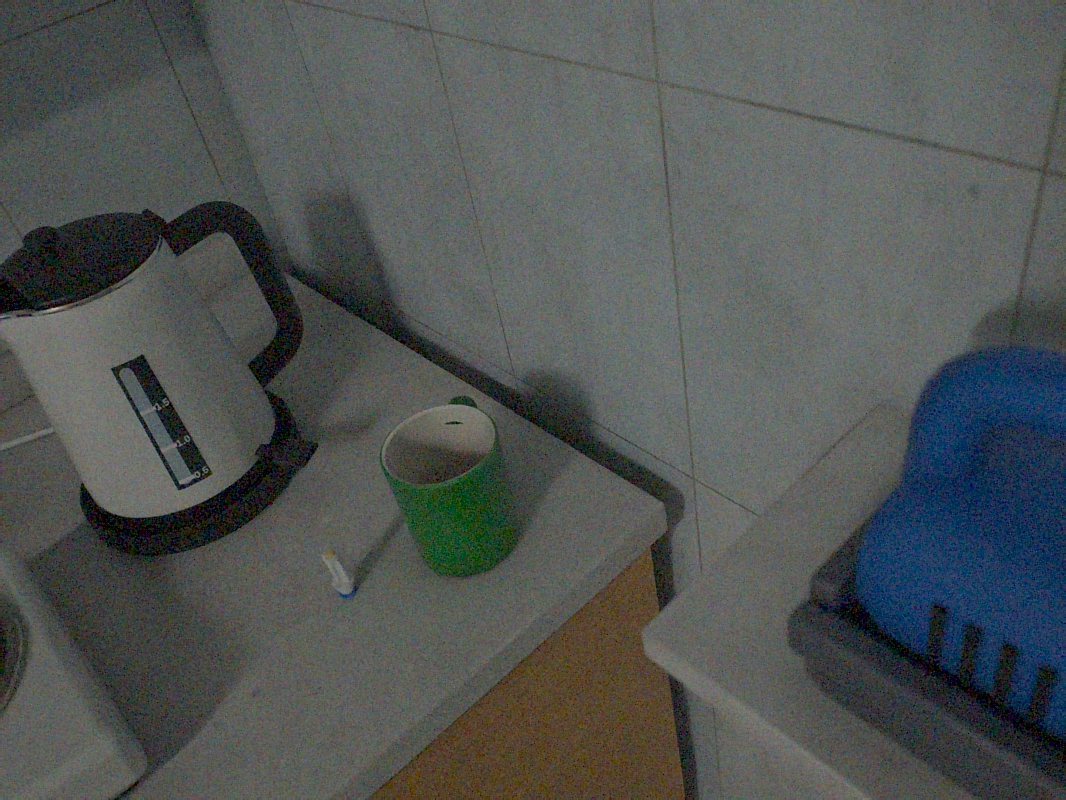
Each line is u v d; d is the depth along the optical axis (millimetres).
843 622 349
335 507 719
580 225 607
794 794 848
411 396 807
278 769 556
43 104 832
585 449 779
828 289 475
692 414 631
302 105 821
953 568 304
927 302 433
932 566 309
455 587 638
